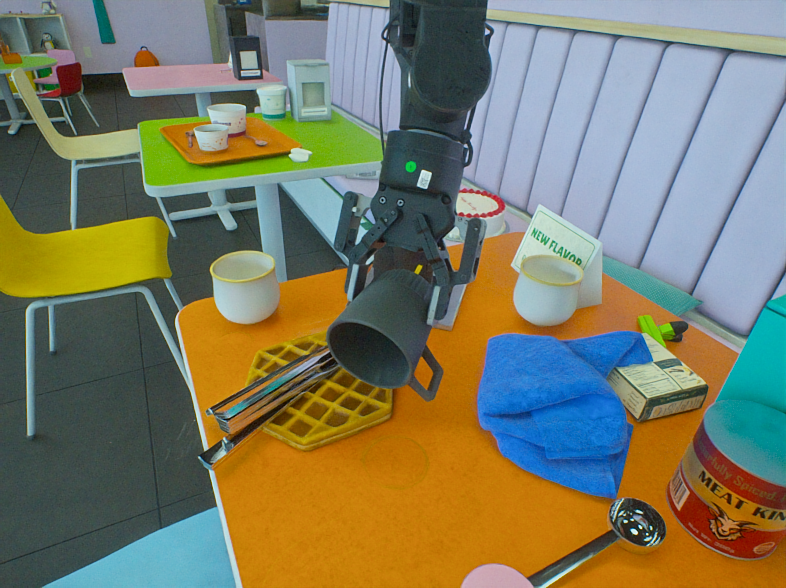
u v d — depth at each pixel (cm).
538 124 165.3
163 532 72.7
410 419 54.8
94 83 585.7
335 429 51.0
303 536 42.9
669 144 126.2
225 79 234.4
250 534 42.9
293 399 53.3
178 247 248.3
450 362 63.2
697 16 122.5
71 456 139.1
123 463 137.7
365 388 57.1
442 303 45.0
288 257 242.6
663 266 132.4
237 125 146.6
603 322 71.8
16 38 533.1
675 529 44.3
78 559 114.5
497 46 178.9
